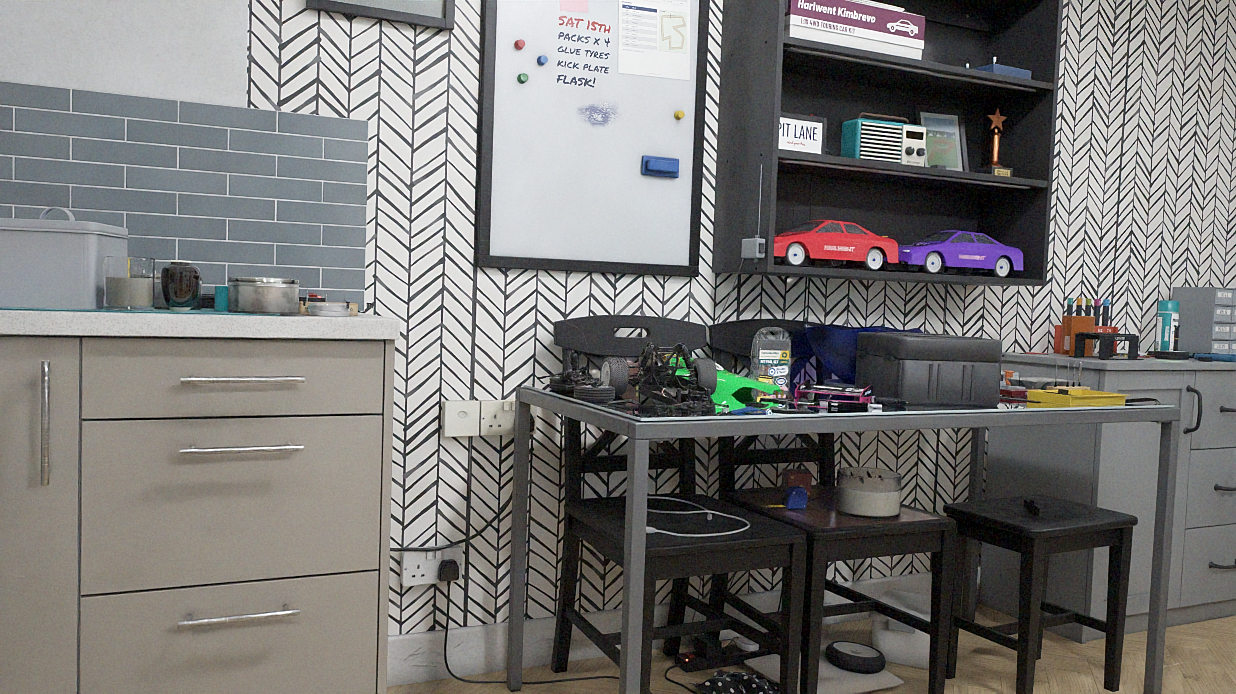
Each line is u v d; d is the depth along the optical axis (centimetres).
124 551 165.3
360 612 183.4
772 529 217.2
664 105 255.9
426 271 232.8
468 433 236.3
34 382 158.0
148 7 203.9
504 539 245.8
